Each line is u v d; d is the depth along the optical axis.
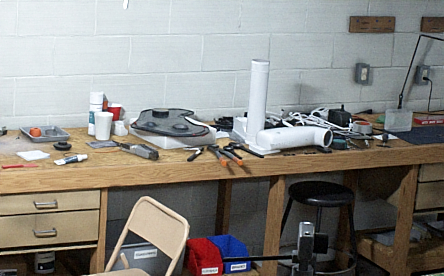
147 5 5.600
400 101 6.301
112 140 5.243
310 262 2.693
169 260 5.385
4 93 5.397
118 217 5.799
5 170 4.753
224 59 5.846
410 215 5.700
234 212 6.082
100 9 5.503
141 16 5.601
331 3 6.039
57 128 5.423
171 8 5.658
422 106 6.451
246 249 5.566
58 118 5.541
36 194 4.805
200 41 5.766
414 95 6.408
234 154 5.216
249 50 5.895
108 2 5.513
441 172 5.700
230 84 5.894
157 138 5.310
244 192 6.079
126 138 5.410
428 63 6.400
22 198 4.782
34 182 4.765
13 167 4.796
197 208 5.981
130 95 5.673
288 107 6.072
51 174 4.789
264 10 5.880
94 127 5.401
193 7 5.707
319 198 5.597
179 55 5.735
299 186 5.750
